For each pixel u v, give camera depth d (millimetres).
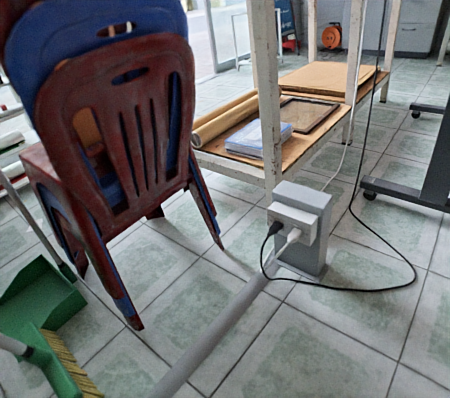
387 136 1405
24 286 888
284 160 940
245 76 2609
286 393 577
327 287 769
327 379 587
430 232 873
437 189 834
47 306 823
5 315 812
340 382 578
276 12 2672
